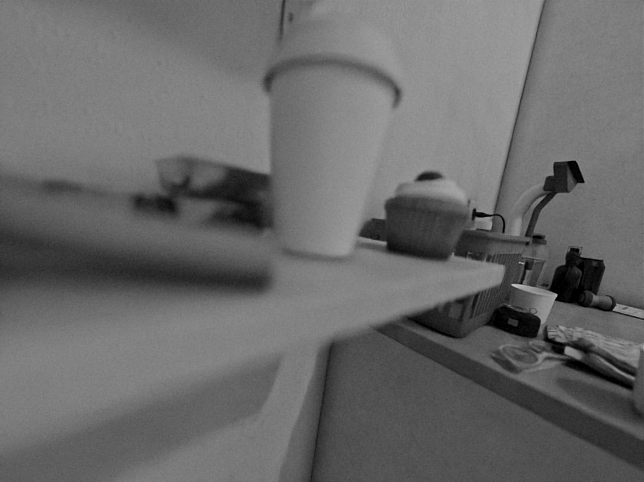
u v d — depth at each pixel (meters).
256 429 0.410
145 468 0.308
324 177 0.144
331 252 0.159
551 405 0.250
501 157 0.884
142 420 0.294
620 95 0.720
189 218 0.176
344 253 0.165
